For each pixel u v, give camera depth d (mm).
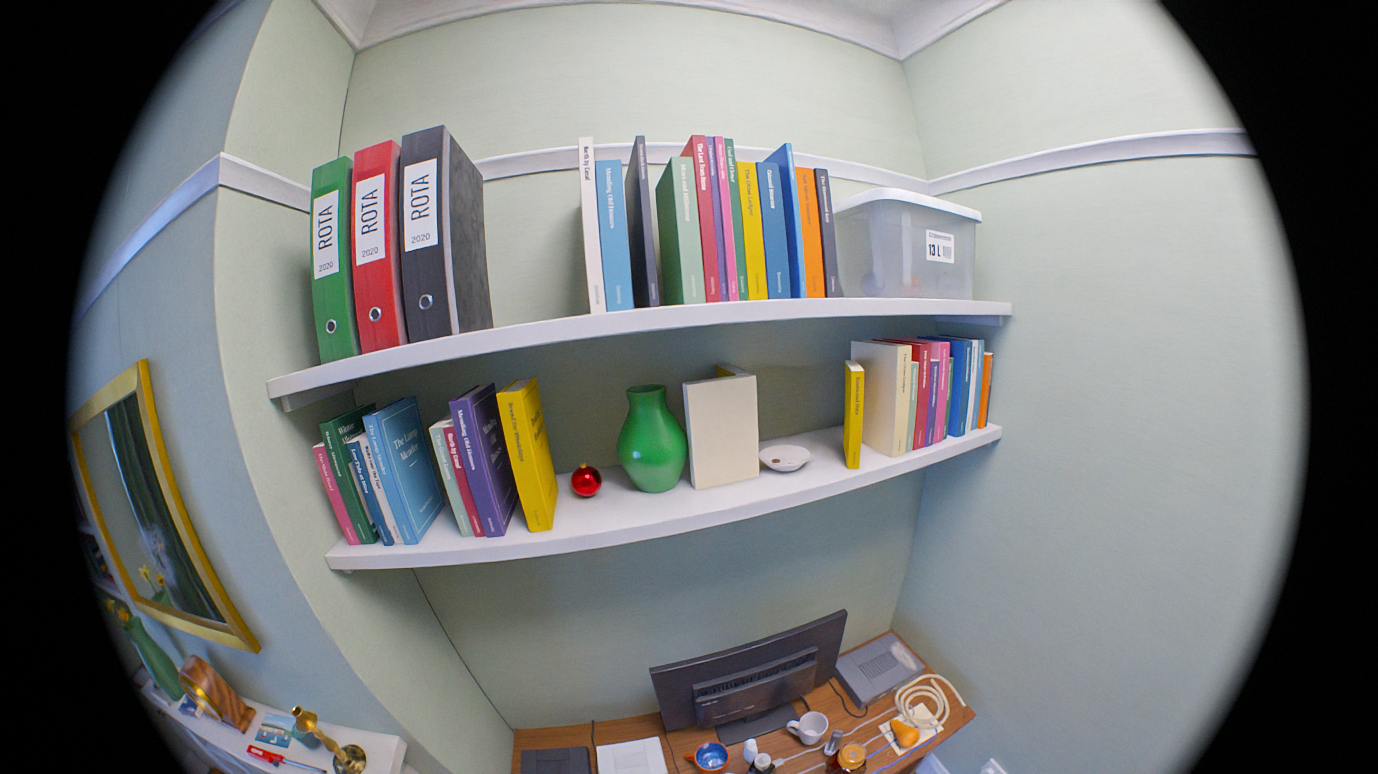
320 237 356
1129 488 418
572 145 639
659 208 610
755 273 561
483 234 616
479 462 512
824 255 575
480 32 497
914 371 680
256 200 283
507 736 894
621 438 659
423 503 564
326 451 443
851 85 734
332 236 363
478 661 854
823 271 588
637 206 530
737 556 966
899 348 653
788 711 903
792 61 686
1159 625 271
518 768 711
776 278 568
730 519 611
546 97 593
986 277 757
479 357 696
